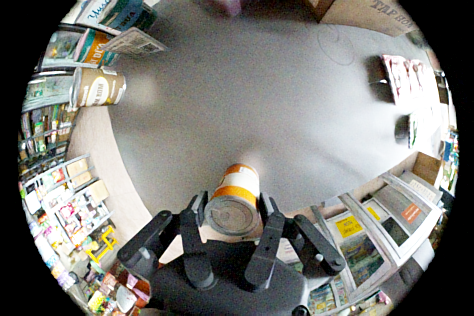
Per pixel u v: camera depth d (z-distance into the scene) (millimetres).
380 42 86
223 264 54
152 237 65
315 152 173
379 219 586
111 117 206
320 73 141
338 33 111
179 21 138
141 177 232
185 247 57
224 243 70
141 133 203
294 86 153
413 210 332
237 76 160
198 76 166
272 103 164
